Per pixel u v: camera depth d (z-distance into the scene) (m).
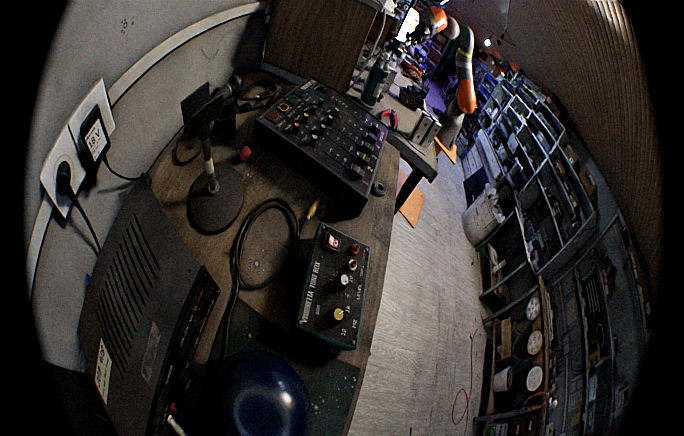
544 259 1.128
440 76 6.837
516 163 1.608
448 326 1.314
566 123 0.759
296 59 0.526
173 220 0.225
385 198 0.445
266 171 0.354
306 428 0.129
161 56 0.134
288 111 0.380
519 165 1.567
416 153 0.609
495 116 2.465
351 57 0.483
